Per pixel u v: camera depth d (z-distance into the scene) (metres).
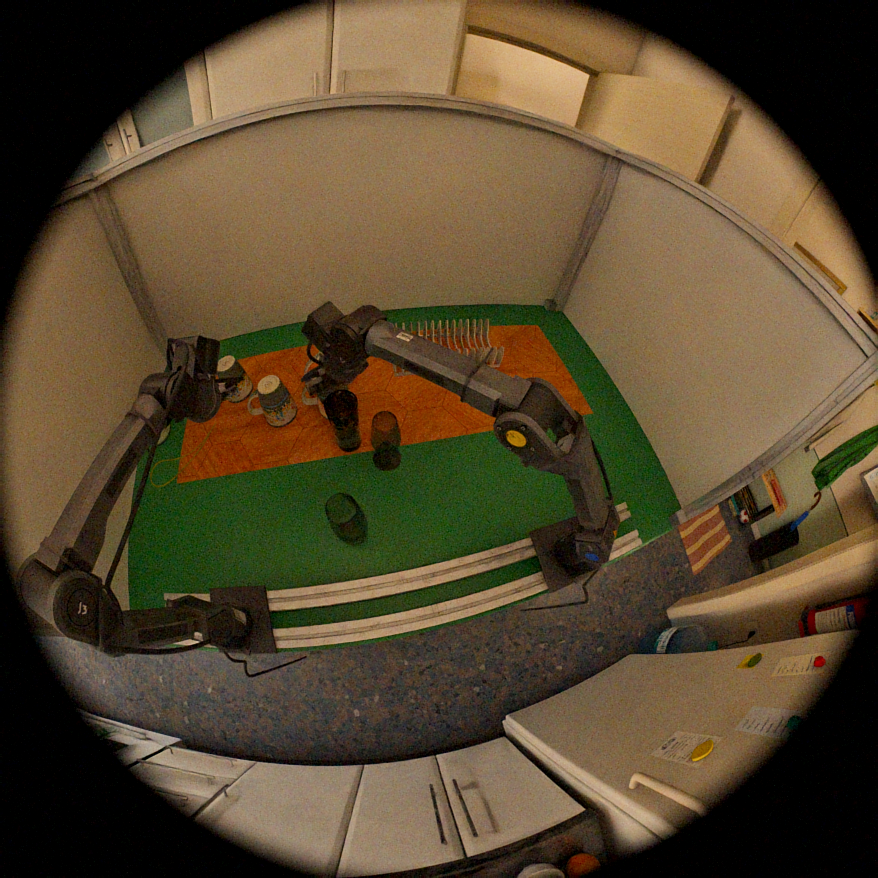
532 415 0.348
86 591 0.101
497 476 0.724
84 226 0.231
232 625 0.349
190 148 0.305
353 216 0.682
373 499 0.656
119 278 0.433
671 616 1.268
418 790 0.506
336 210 0.650
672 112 0.483
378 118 0.443
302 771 0.585
